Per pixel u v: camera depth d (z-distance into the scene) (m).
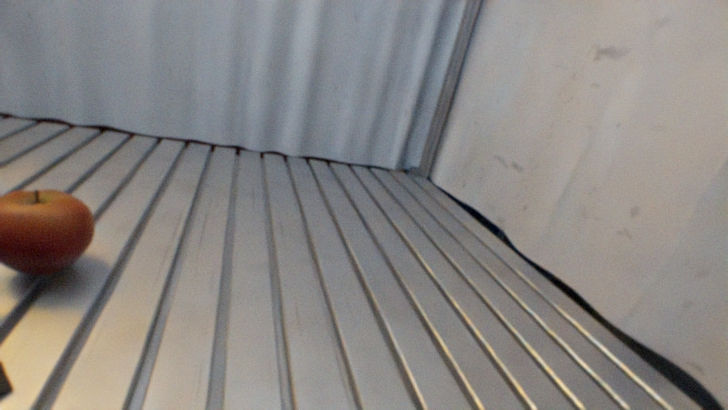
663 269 0.388
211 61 0.677
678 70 0.396
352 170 0.791
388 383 0.279
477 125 0.710
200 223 0.435
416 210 0.636
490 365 0.321
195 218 0.445
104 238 0.367
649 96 0.420
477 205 0.711
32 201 0.289
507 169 0.641
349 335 0.317
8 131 0.562
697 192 0.364
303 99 0.731
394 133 0.823
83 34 0.611
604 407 0.305
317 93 0.747
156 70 0.650
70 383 0.225
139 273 0.331
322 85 0.746
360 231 0.511
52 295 0.285
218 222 0.447
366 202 0.619
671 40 0.403
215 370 0.270
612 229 0.448
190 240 0.398
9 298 0.274
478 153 0.707
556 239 0.517
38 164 0.483
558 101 0.546
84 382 0.228
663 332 0.391
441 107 0.783
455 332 0.353
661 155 0.403
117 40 0.630
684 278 0.374
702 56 0.376
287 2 0.665
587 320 0.426
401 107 0.802
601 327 0.419
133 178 0.507
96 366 0.239
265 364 0.270
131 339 0.264
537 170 0.565
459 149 0.753
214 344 0.278
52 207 0.280
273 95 0.721
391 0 0.703
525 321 0.396
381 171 0.815
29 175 0.451
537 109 0.589
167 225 0.415
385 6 0.706
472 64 0.727
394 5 0.706
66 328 0.261
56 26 0.605
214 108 0.708
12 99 0.622
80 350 0.261
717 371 0.351
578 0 0.533
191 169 0.583
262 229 0.455
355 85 0.757
